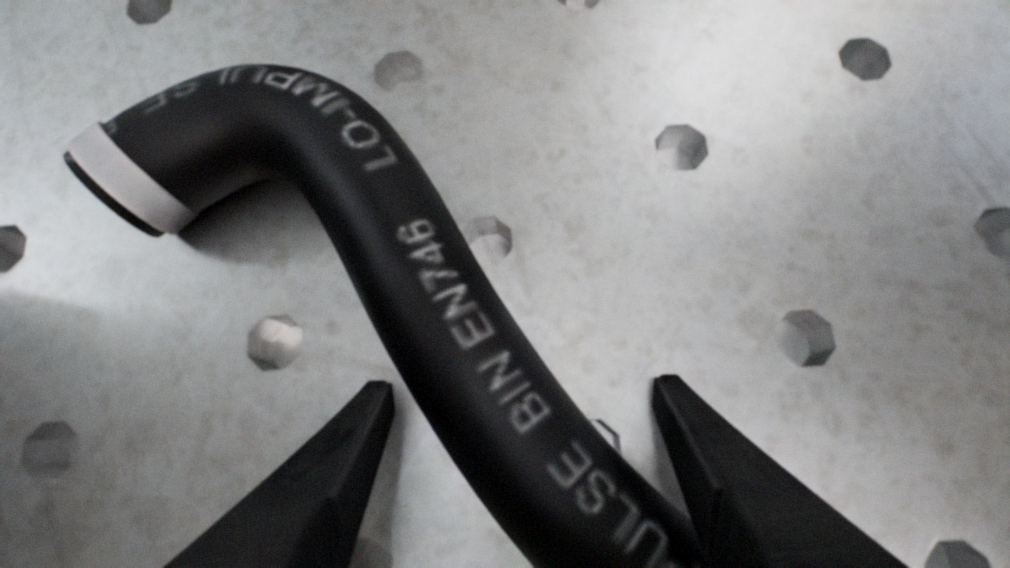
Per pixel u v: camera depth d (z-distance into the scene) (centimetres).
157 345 11.9
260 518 6.8
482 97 13.3
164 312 12.1
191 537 10.9
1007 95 12.7
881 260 11.8
